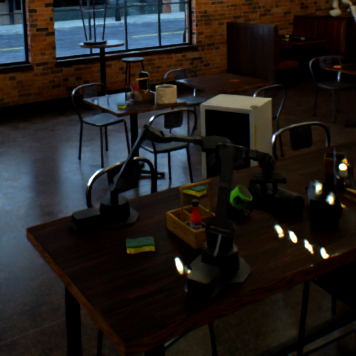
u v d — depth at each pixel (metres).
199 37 9.684
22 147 6.469
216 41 9.885
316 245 2.112
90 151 6.209
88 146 6.398
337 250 2.073
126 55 8.940
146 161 3.045
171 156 5.930
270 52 9.041
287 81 9.190
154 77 9.271
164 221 2.350
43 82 8.263
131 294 1.830
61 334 3.066
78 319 2.370
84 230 2.279
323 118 7.254
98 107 5.181
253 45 9.380
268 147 4.765
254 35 9.336
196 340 2.973
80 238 2.229
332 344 2.919
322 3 11.184
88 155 6.072
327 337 2.973
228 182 1.954
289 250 2.080
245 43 9.552
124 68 8.958
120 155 6.028
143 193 4.951
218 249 1.934
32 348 2.966
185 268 1.975
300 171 2.882
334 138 6.383
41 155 6.142
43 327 3.133
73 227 2.307
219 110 4.593
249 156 2.015
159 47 9.428
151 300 1.793
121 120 5.813
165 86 5.218
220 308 1.770
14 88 8.042
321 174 2.833
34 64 8.167
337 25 9.870
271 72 9.063
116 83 8.905
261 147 4.606
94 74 8.688
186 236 2.156
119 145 6.388
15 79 8.038
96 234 2.257
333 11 10.970
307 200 2.520
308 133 3.584
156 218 2.382
